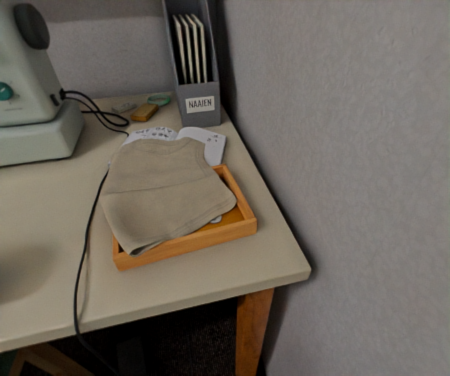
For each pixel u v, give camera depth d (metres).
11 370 0.545
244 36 0.524
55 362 0.673
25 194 0.469
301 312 0.462
